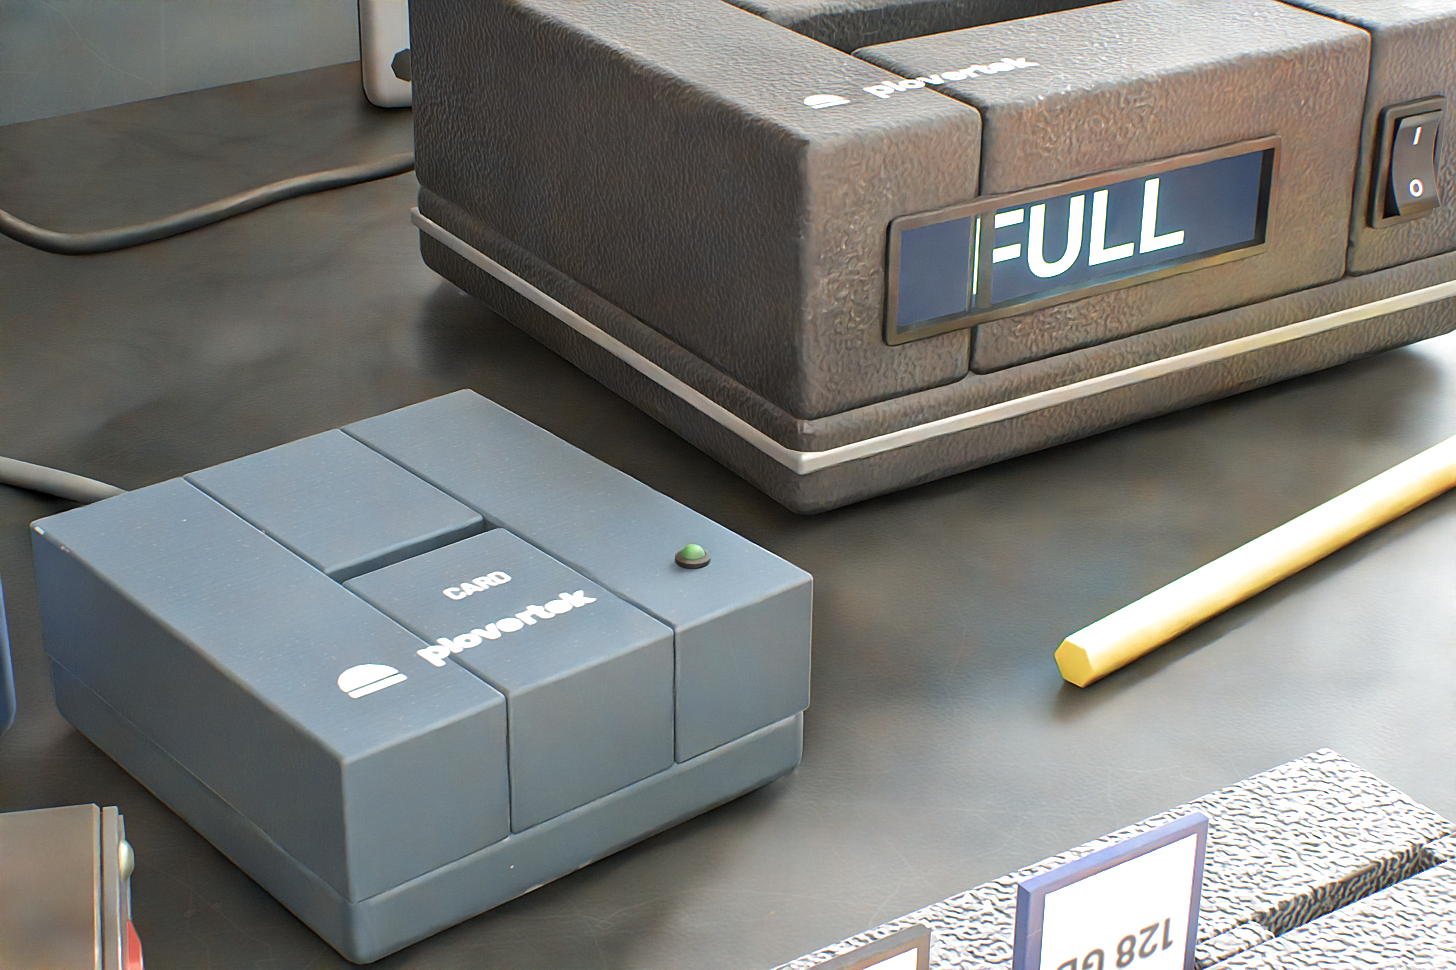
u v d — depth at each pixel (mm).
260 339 489
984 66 421
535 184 462
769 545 414
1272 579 398
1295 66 435
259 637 320
